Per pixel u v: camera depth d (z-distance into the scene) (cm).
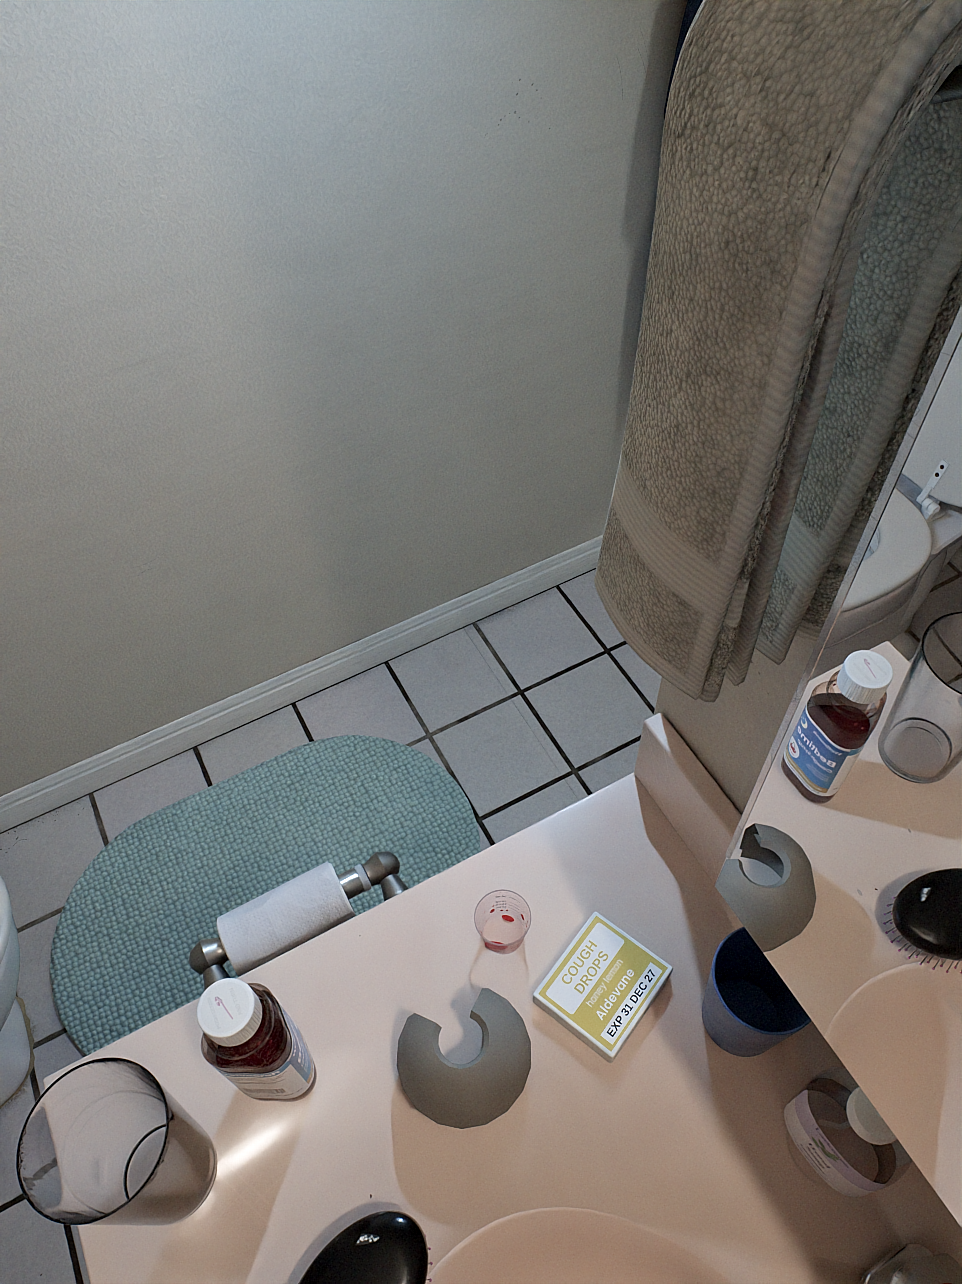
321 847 166.6
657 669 49.8
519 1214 65.0
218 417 132.1
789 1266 62.7
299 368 132.8
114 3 92.1
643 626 48.7
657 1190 65.5
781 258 30.3
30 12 89.4
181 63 98.6
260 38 100.5
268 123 107.1
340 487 153.0
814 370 34.4
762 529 39.3
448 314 138.7
